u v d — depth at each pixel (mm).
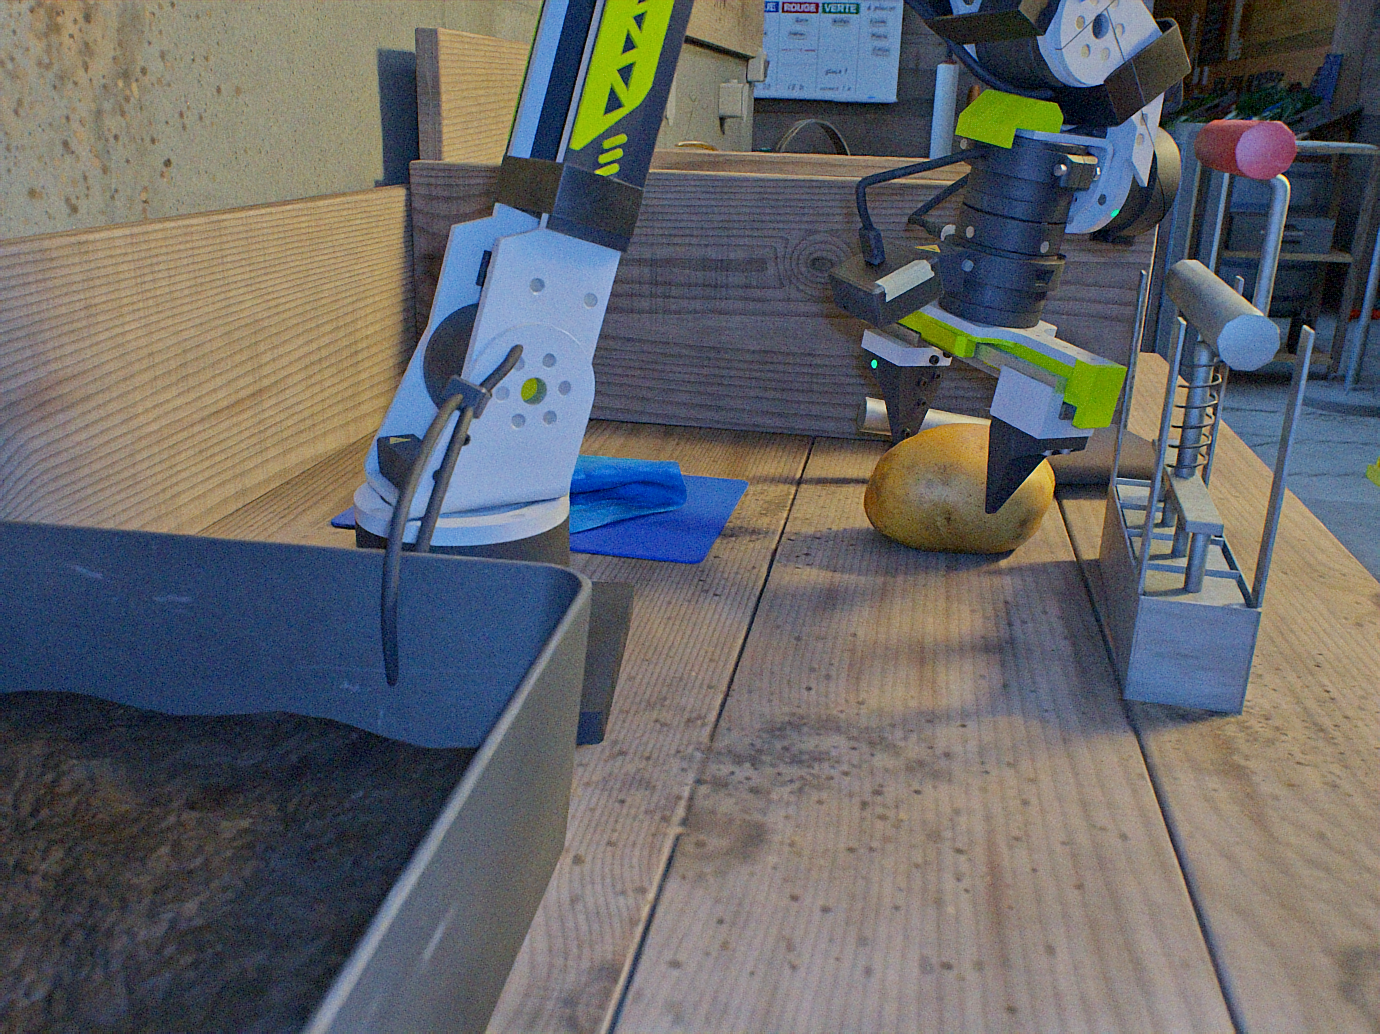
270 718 433
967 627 626
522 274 495
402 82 1011
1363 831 456
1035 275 643
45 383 582
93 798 383
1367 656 606
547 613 416
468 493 506
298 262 811
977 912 403
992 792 474
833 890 412
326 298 855
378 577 422
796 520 780
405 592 422
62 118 614
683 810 461
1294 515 821
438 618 423
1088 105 632
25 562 441
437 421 455
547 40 525
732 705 537
